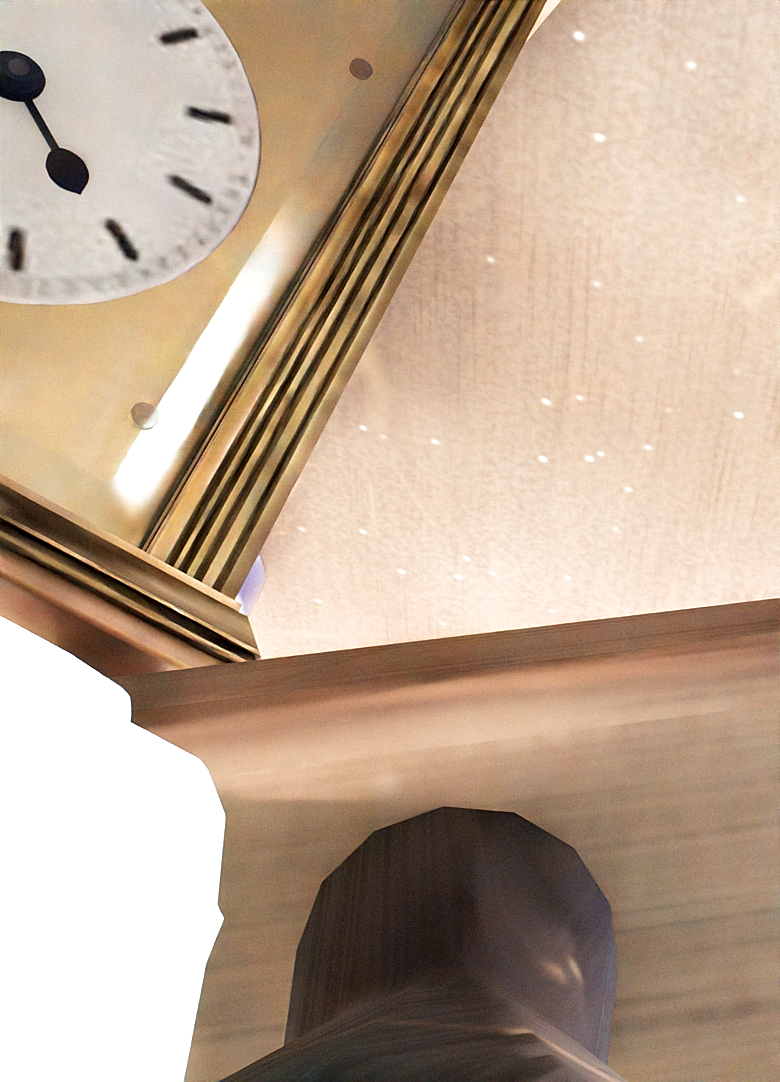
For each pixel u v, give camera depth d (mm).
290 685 87
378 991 67
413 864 78
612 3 215
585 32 219
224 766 82
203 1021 83
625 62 222
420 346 272
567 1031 69
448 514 305
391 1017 55
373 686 86
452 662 88
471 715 84
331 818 83
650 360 263
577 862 84
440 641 94
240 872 83
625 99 226
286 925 83
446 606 327
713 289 249
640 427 275
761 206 235
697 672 86
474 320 265
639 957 85
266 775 83
